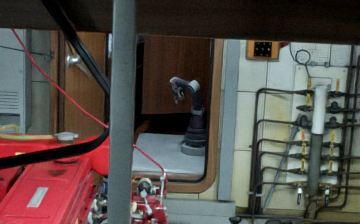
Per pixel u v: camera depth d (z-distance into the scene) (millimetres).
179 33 1230
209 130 3650
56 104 3014
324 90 3512
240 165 3704
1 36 3435
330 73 3579
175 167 3974
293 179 3702
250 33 1229
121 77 979
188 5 1219
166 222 2568
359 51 3570
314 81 3583
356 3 1216
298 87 3595
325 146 3591
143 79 4524
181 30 1228
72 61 3017
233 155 3693
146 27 1228
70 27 1201
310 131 3640
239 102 3631
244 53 3576
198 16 1223
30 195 2122
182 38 4549
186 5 1219
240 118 3650
